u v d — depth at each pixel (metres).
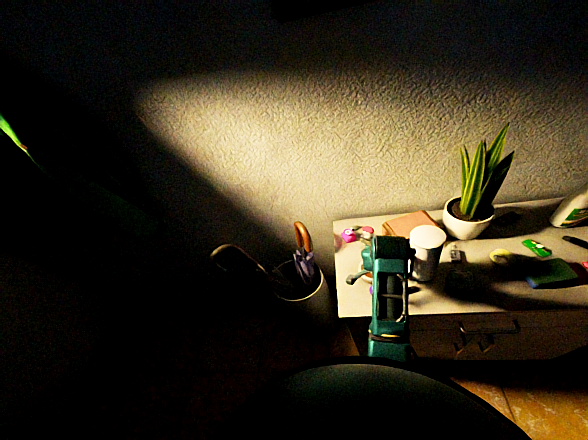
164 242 1.210
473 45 0.558
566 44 0.552
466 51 0.567
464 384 1.194
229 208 1.005
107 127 0.739
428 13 0.517
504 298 0.709
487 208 0.762
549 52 0.565
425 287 0.771
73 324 1.491
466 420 0.080
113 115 0.709
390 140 0.748
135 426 1.341
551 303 0.680
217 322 1.627
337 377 0.096
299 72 0.610
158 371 1.501
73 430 1.386
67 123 0.683
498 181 0.693
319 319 1.229
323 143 0.762
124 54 0.590
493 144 0.633
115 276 1.513
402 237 0.537
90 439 1.343
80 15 0.534
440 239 0.633
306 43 0.563
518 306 0.690
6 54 0.596
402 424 0.075
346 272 0.853
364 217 1.027
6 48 0.586
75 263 1.398
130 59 0.597
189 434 1.274
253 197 0.952
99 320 1.635
